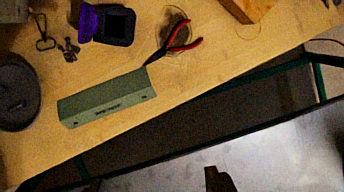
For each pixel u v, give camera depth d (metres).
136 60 0.628
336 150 0.821
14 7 0.532
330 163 0.829
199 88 0.645
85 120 0.638
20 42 0.611
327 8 0.617
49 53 0.618
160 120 1.639
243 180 0.827
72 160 1.670
